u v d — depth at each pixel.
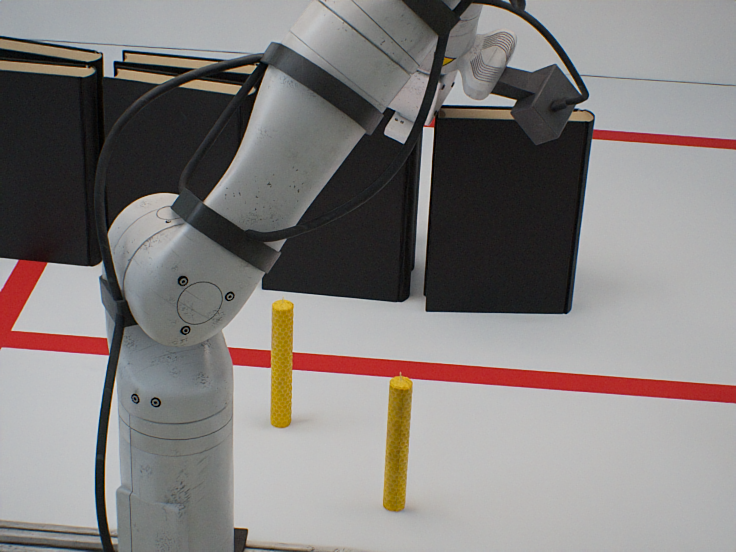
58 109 1.755
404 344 1.726
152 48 2.456
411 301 1.808
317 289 1.808
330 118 1.149
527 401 1.638
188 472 1.256
